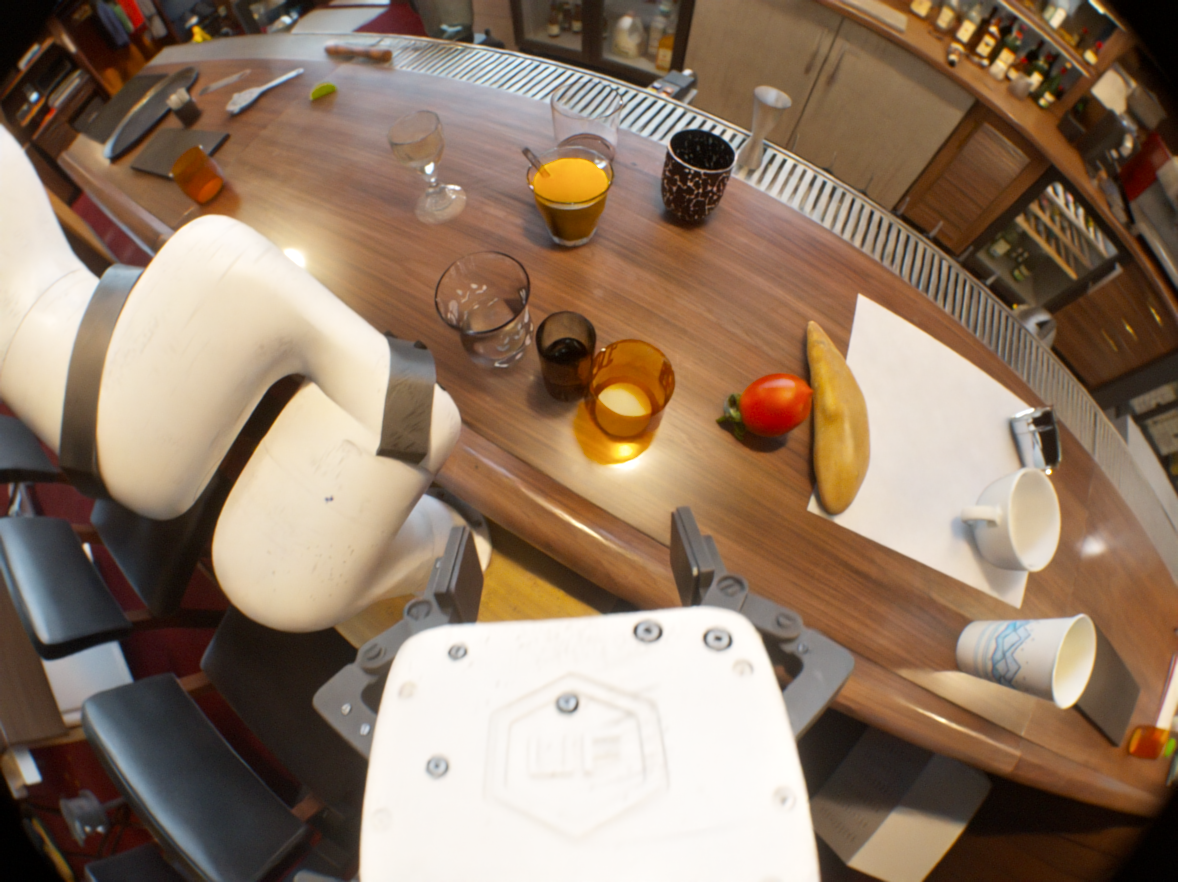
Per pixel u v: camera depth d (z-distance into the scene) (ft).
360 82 1.881
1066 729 1.081
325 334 0.590
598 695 0.310
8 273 0.248
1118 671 1.083
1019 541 1.252
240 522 0.604
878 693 1.162
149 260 5.786
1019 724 1.125
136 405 0.433
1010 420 1.386
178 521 2.299
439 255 1.562
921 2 3.155
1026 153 3.239
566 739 0.278
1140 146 1.879
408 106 1.797
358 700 0.376
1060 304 4.499
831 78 4.238
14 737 1.293
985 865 2.569
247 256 0.499
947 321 1.541
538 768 0.258
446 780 0.250
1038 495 1.181
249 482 0.629
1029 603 1.255
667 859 0.195
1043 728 1.103
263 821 1.496
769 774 0.240
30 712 1.754
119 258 5.870
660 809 0.226
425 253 1.565
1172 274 2.327
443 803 0.234
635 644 0.352
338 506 0.651
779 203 1.647
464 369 1.455
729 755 0.257
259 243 0.525
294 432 0.643
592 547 1.282
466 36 2.437
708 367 1.464
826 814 3.536
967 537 1.328
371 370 0.644
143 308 0.428
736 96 5.522
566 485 1.371
